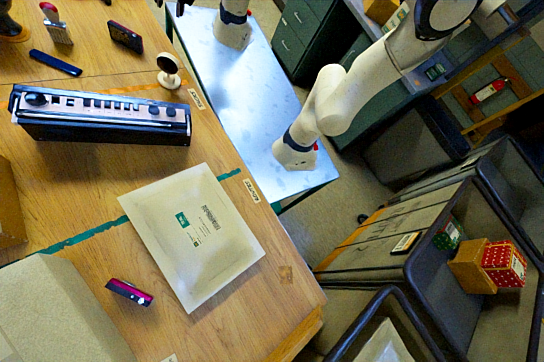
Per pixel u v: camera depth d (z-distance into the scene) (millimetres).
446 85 1846
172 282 517
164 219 536
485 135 4219
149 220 536
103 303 477
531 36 2775
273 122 1007
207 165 661
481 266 1173
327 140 2266
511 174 1996
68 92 502
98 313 426
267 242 684
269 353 577
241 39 1071
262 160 906
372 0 1494
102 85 645
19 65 574
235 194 697
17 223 442
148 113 560
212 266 544
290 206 1455
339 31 1991
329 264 1379
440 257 1282
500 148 1989
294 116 1080
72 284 402
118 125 522
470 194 1382
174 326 514
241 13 952
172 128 591
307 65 2202
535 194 1926
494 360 1021
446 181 1577
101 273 494
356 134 1951
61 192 515
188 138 648
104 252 509
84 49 661
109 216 538
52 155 534
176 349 501
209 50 1001
